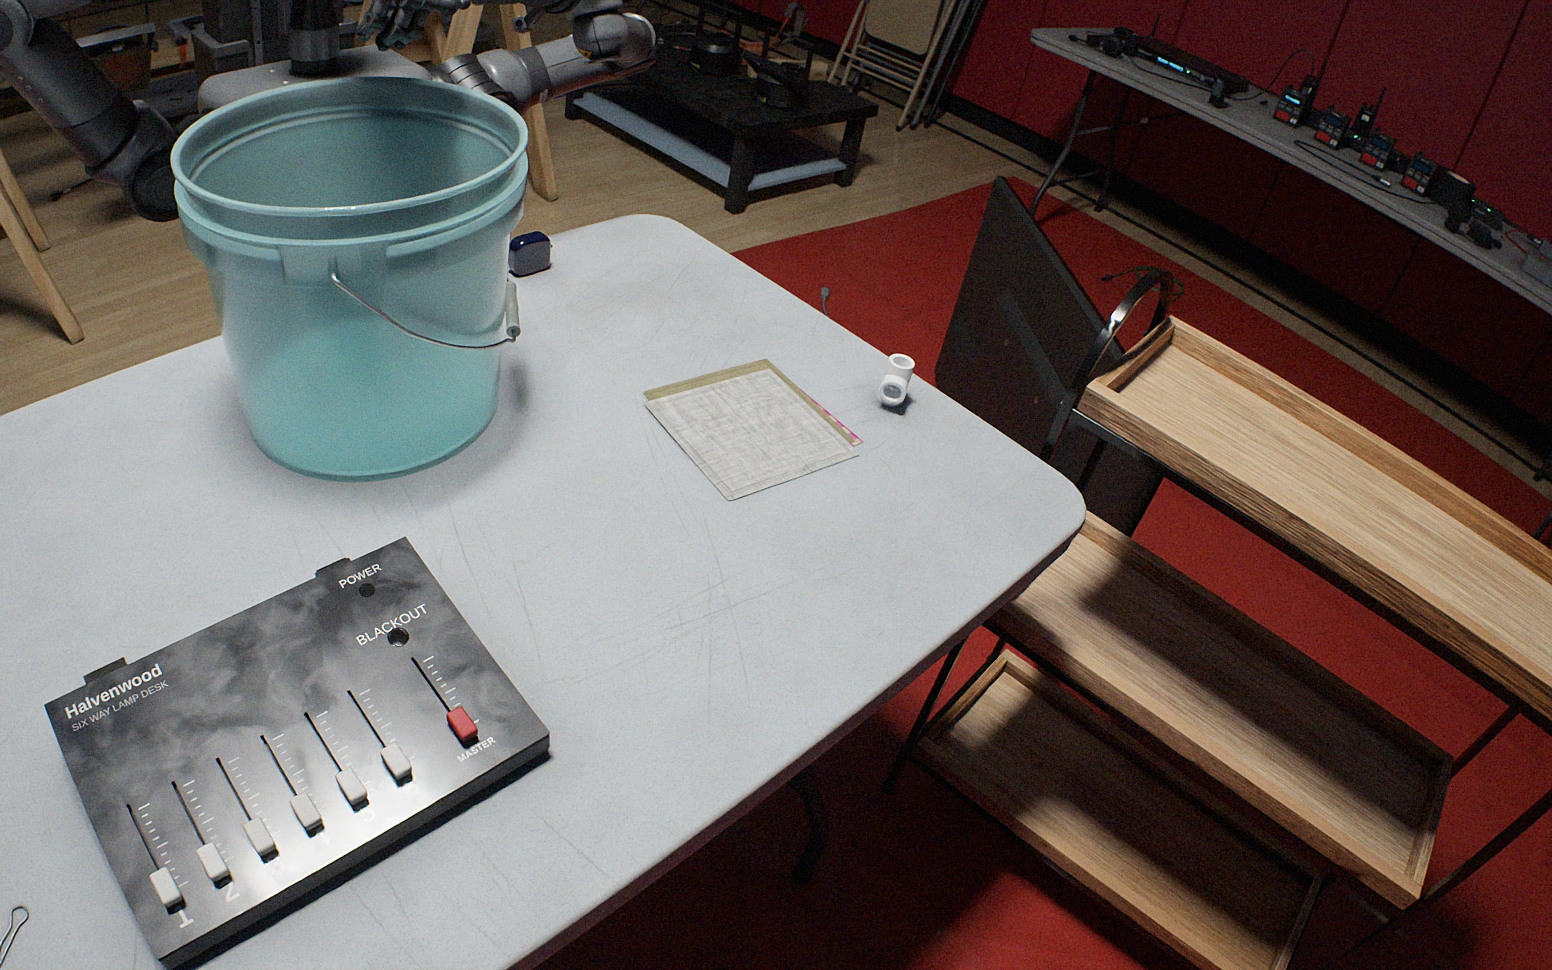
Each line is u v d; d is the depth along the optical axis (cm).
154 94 314.2
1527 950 133.3
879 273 288.7
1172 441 91.8
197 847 49.2
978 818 147.4
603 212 290.6
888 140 388.3
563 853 58.1
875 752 154.7
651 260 120.2
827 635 76.9
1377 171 254.4
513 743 60.9
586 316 107.5
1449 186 239.1
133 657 61.7
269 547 72.9
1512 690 74.6
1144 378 105.7
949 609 81.4
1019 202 194.9
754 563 81.8
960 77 419.5
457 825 58.1
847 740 155.8
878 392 105.4
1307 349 310.5
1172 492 227.0
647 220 129.0
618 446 90.7
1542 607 85.6
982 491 94.9
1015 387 184.6
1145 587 128.1
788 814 142.9
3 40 68.8
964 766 136.6
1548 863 149.7
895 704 163.3
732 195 300.5
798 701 71.2
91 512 71.2
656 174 319.9
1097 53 283.8
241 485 77.5
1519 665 73.4
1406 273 308.6
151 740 52.7
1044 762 142.6
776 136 343.2
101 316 208.6
